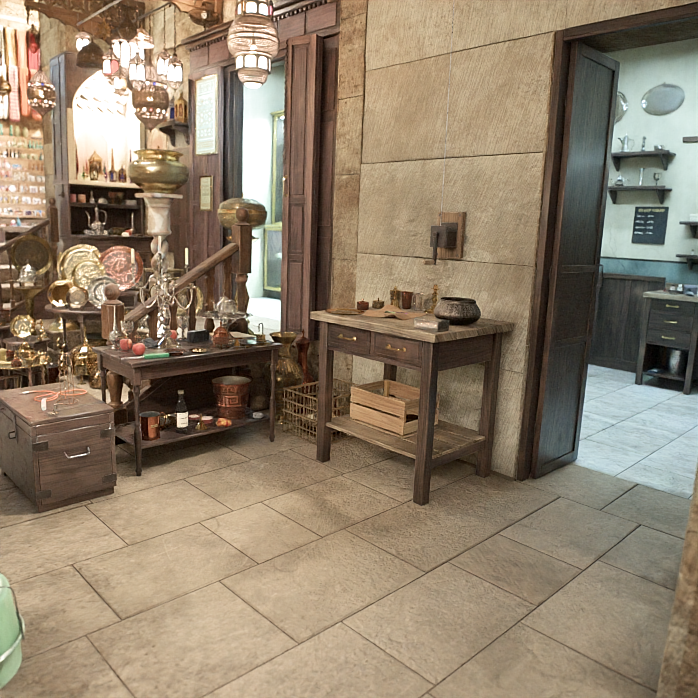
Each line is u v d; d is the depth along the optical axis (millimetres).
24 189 9961
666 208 5771
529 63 3028
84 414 2815
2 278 6954
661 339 5438
